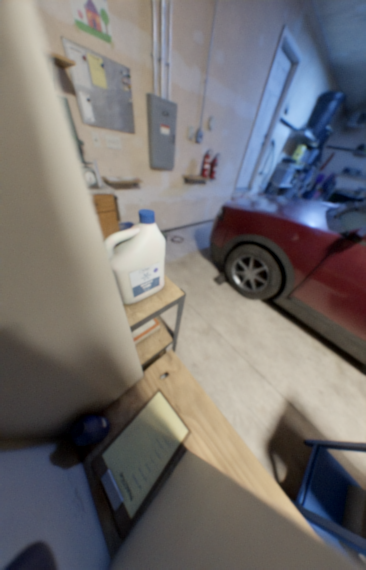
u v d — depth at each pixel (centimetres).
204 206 321.9
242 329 156.6
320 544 10.0
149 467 54.7
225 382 118.4
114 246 40.1
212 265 232.6
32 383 28.1
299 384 126.2
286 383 125.1
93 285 24.8
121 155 173.1
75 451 53.1
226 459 59.4
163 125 175.6
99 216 149.4
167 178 227.7
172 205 263.1
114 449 56.4
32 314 20.8
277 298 159.3
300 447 98.0
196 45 162.0
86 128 142.8
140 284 48.8
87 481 50.8
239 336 150.1
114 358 44.0
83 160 153.1
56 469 40.8
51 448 43.1
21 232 15.4
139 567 26.8
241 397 112.8
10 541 24.2
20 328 20.8
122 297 49.1
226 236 173.9
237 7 166.9
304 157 480.1
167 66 156.1
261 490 55.3
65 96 124.7
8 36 9.7
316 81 334.4
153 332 87.5
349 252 104.4
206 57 174.1
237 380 120.8
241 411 106.7
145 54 141.1
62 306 23.2
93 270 23.2
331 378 134.2
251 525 14.9
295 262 129.4
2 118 11.2
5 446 31.3
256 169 380.5
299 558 10.3
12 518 26.0
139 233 41.9
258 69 225.7
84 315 27.2
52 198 15.5
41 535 28.9
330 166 635.3
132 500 49.3
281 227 128.6
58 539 31.6
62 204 16.3
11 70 10.4
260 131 319.6
